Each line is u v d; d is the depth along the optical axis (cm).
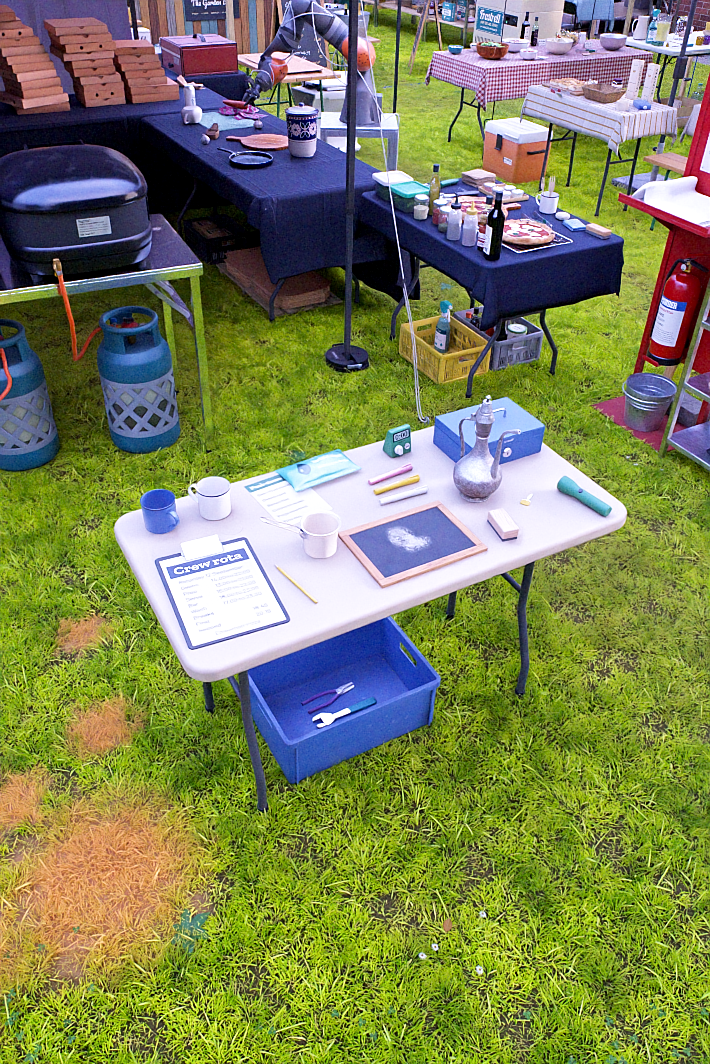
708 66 1103.4
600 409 407.6
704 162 343.3
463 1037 190.1
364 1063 183.1
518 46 730.2
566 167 718.1
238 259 518.9
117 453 365.4
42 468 359.0
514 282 359.9
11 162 296.8
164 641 279.7
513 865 221.9
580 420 395.2
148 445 366.4
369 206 417.5
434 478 231.3
